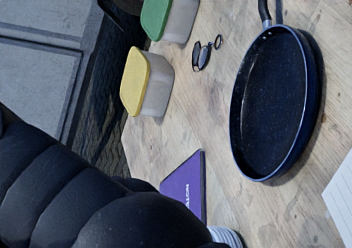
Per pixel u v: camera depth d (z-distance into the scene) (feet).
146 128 4.979
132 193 0.286
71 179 0.289
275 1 3.225
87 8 12.274
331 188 2.447
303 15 2.933
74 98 13.259
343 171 2.389
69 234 0.273
